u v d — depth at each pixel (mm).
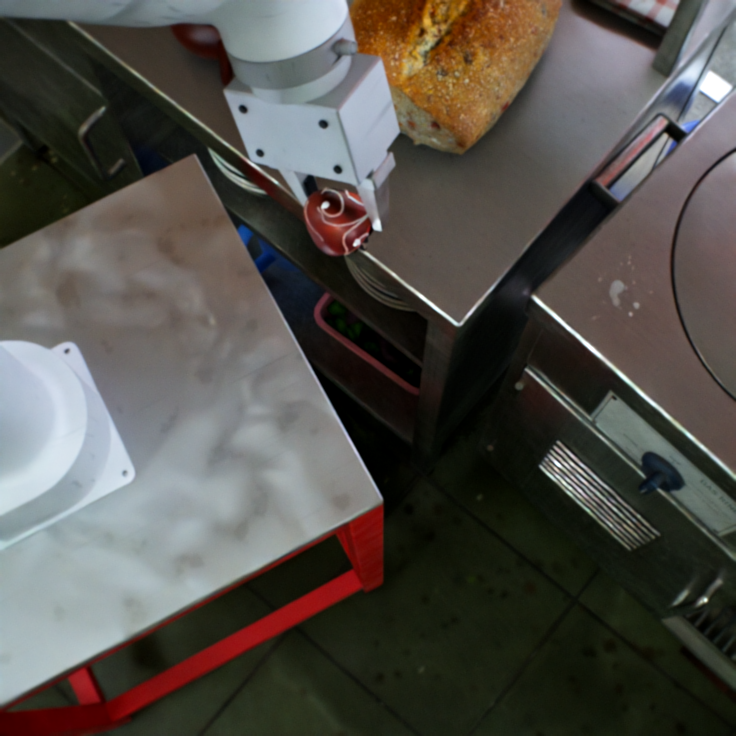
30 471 731
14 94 1464
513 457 1344
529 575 1551
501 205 917
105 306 850
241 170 960
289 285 1514
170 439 817
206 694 1498
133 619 776
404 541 1566
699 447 857
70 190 1733
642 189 923
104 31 969
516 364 1073
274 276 1518
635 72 958
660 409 865
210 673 1507
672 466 939
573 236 1158
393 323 1212
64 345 834
